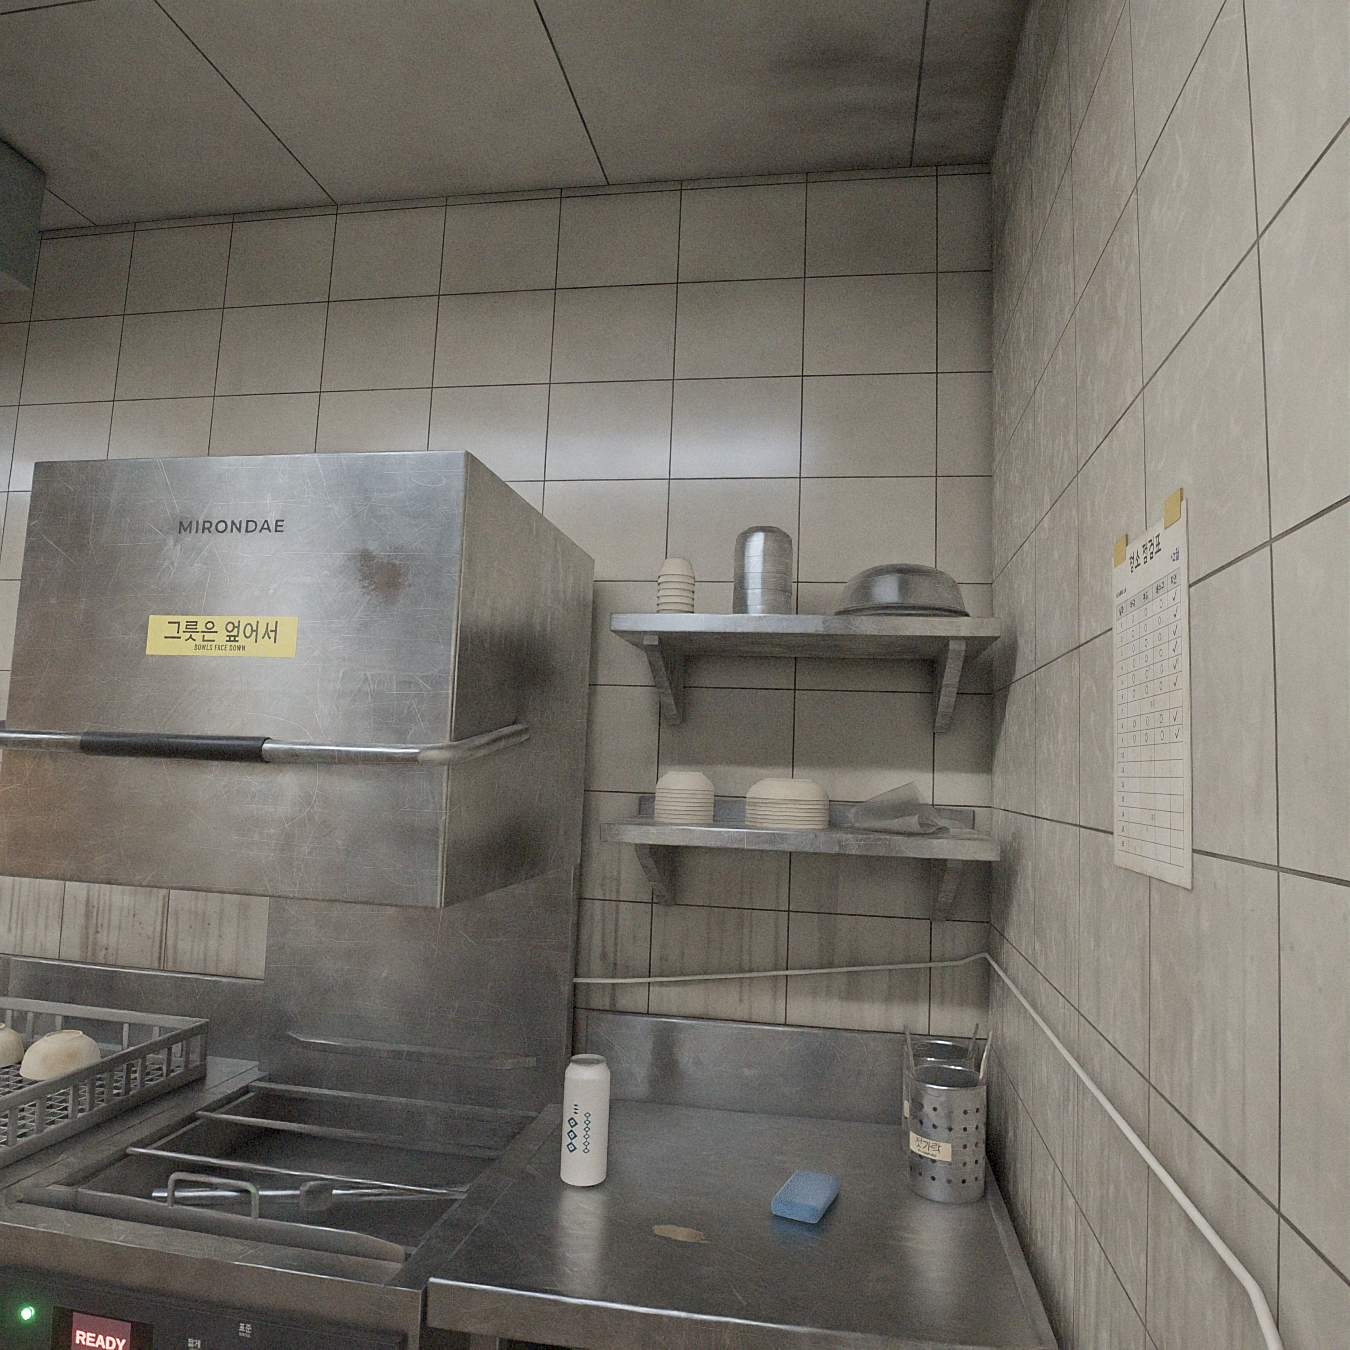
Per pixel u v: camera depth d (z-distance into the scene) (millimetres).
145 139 1827
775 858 1747
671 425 1868
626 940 1775
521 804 1399
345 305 2014
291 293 2039
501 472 1915
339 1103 1753
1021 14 1451
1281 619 572
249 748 1088
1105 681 966
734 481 1835
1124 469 910
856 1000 1698
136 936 1937
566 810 1628
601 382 1901
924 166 1841
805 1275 1132
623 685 1827
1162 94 799
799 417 1828
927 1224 1273
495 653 1282
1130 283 895
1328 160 515
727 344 1867
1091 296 1042
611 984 1770
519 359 1935
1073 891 1077
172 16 1508
